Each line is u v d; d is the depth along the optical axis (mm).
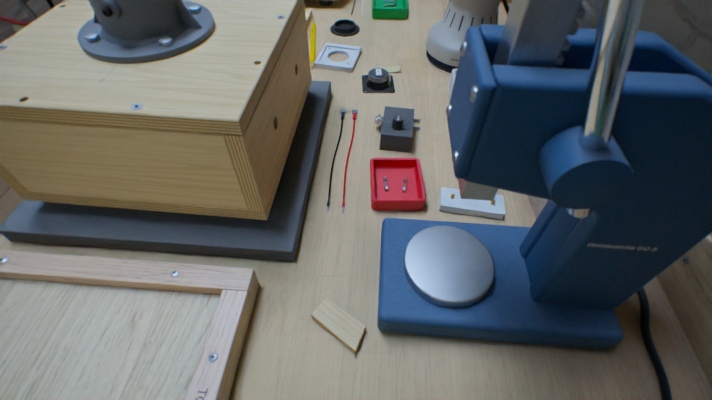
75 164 324
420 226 365
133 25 316
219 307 309
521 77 164
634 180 199
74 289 331
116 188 344
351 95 561
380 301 316
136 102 282
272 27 364
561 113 171
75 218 380
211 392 267
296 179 419
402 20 729
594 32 193
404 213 414
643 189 203
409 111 494
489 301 314
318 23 718
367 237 392
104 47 323
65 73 307
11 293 328
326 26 710
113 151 306
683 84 161
